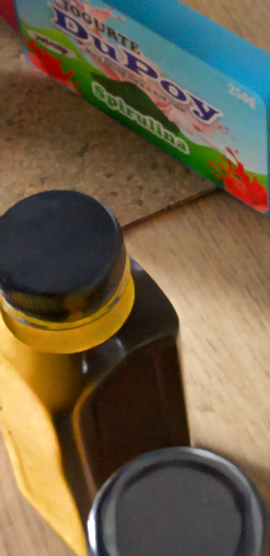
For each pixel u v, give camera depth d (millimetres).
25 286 414
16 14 656
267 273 604
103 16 601
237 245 614
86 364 435
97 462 469
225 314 594
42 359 435
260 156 586
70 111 662
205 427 565
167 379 467
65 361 434
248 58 566
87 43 626
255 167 594
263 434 561
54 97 668
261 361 580
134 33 592
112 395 449
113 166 641
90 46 626
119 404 456
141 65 605
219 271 607
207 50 570
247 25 689
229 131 590
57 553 540
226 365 580
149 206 626
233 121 582
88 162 644
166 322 449
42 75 677
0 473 561
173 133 625
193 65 576
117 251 419
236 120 580
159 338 445
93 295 416
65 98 667
